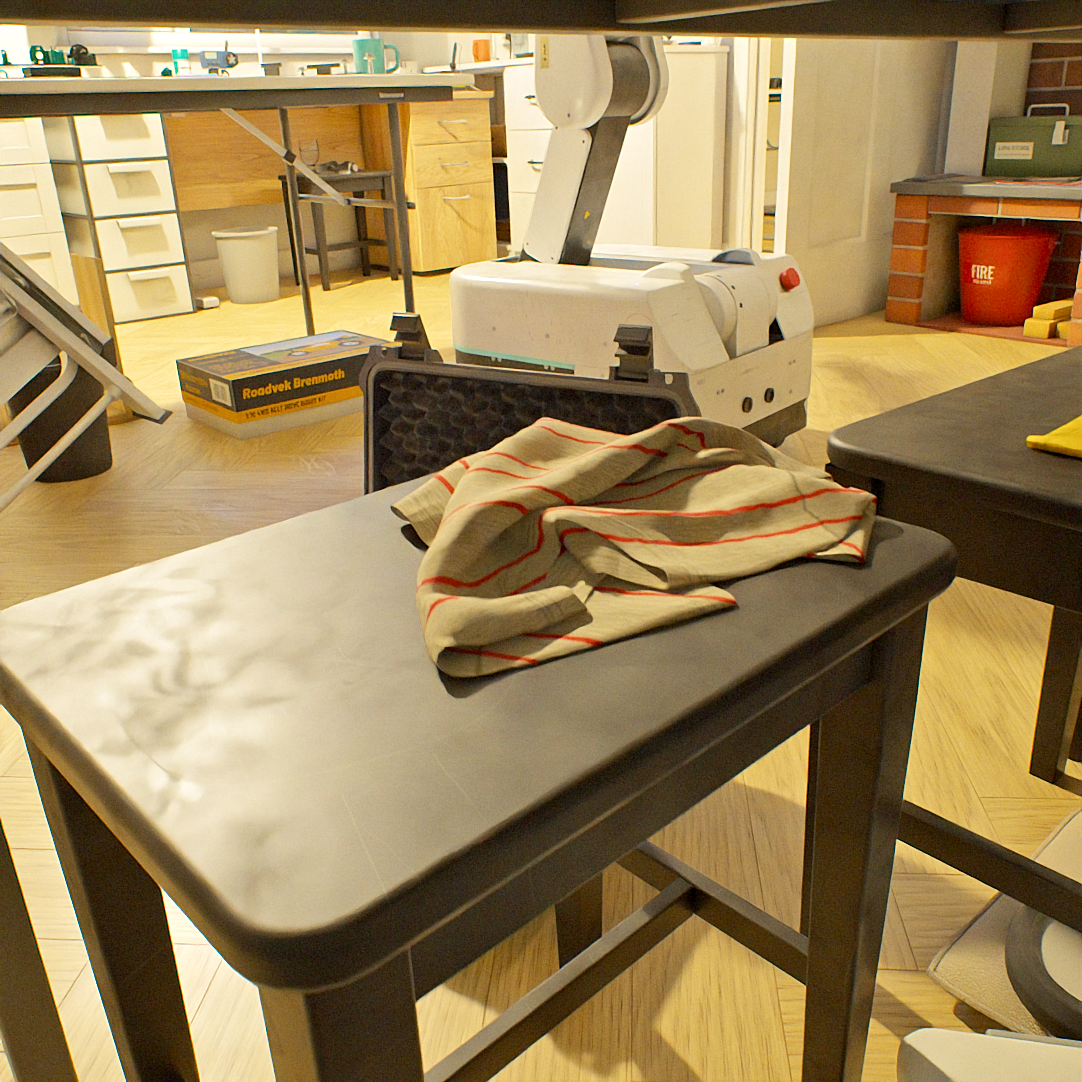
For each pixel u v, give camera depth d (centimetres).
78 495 199.0
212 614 46.7
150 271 368.2
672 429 58.4
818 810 57.9
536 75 184.1
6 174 345.0
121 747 37.0
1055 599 60.4
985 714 117.2
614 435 64.0
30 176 349.7
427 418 116.0
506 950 86.9
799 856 96.4
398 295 406.4
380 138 441.1
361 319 361.2
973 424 69.2
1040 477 59.3
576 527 49.5
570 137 190.0
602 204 201.2
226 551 53.6
